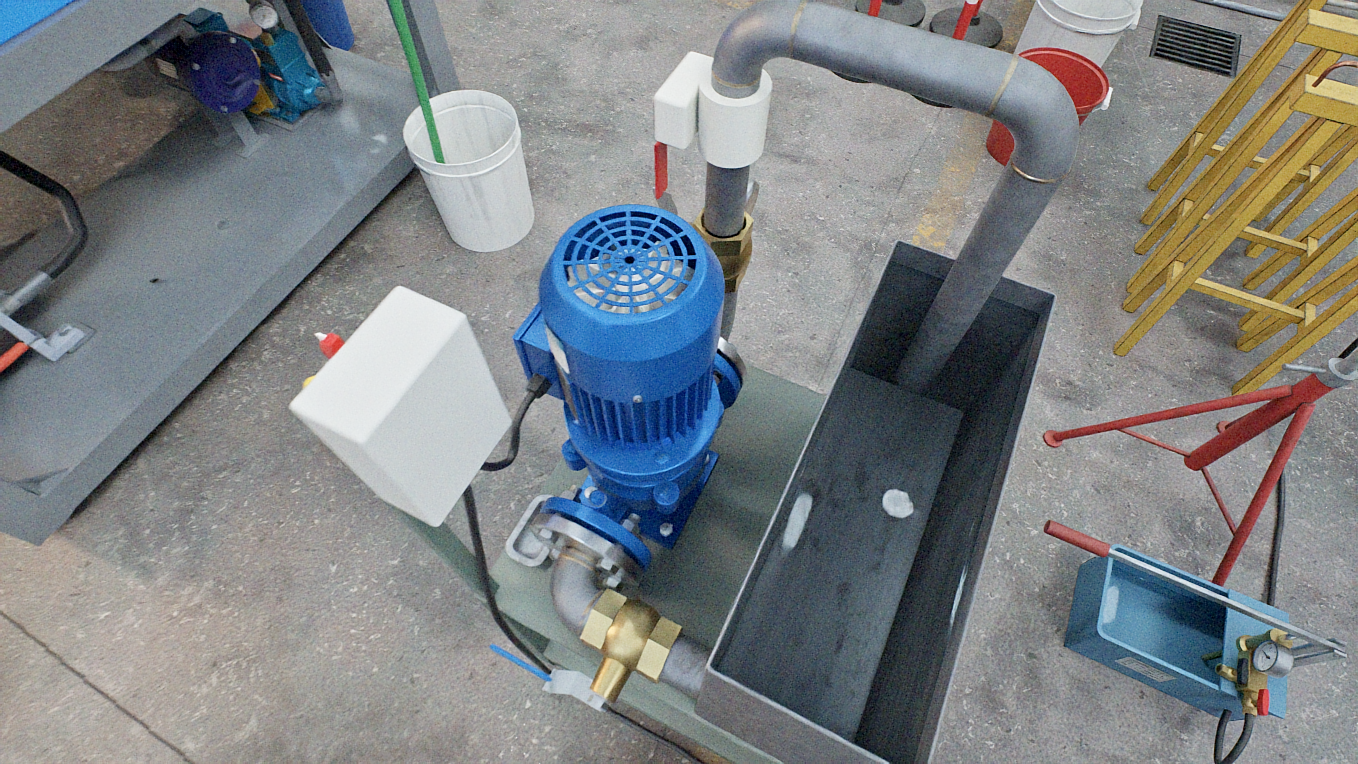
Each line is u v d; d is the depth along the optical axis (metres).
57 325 1.688
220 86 1.759
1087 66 2.101
